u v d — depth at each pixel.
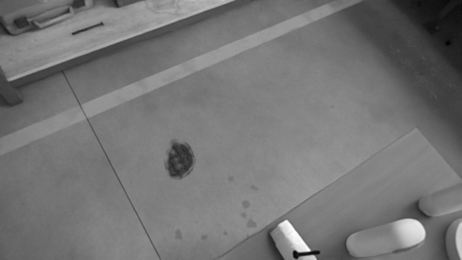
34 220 1.211
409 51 1.853
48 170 1.292
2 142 1.310
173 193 1.328
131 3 1.487
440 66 1.839
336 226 0.544
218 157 1.420
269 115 1.545
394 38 1.878
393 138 1.595
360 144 1.553
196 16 1.568
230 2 1.622
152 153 1.384
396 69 1.782
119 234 1.235
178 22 1.532
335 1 1.931
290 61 1.697
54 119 1.381
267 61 1.674
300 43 1.757
